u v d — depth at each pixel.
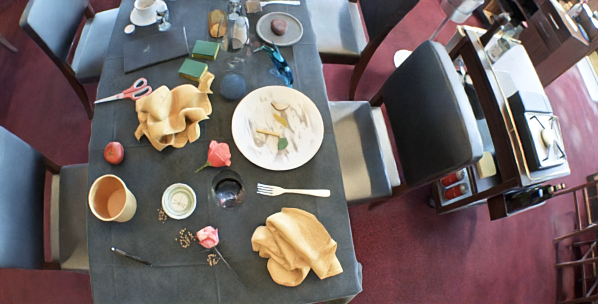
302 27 1.079
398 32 2.205
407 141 1.109
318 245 0.790
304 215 0.818
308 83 1.001
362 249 1.619
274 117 0.926
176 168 0.838
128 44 0.921
